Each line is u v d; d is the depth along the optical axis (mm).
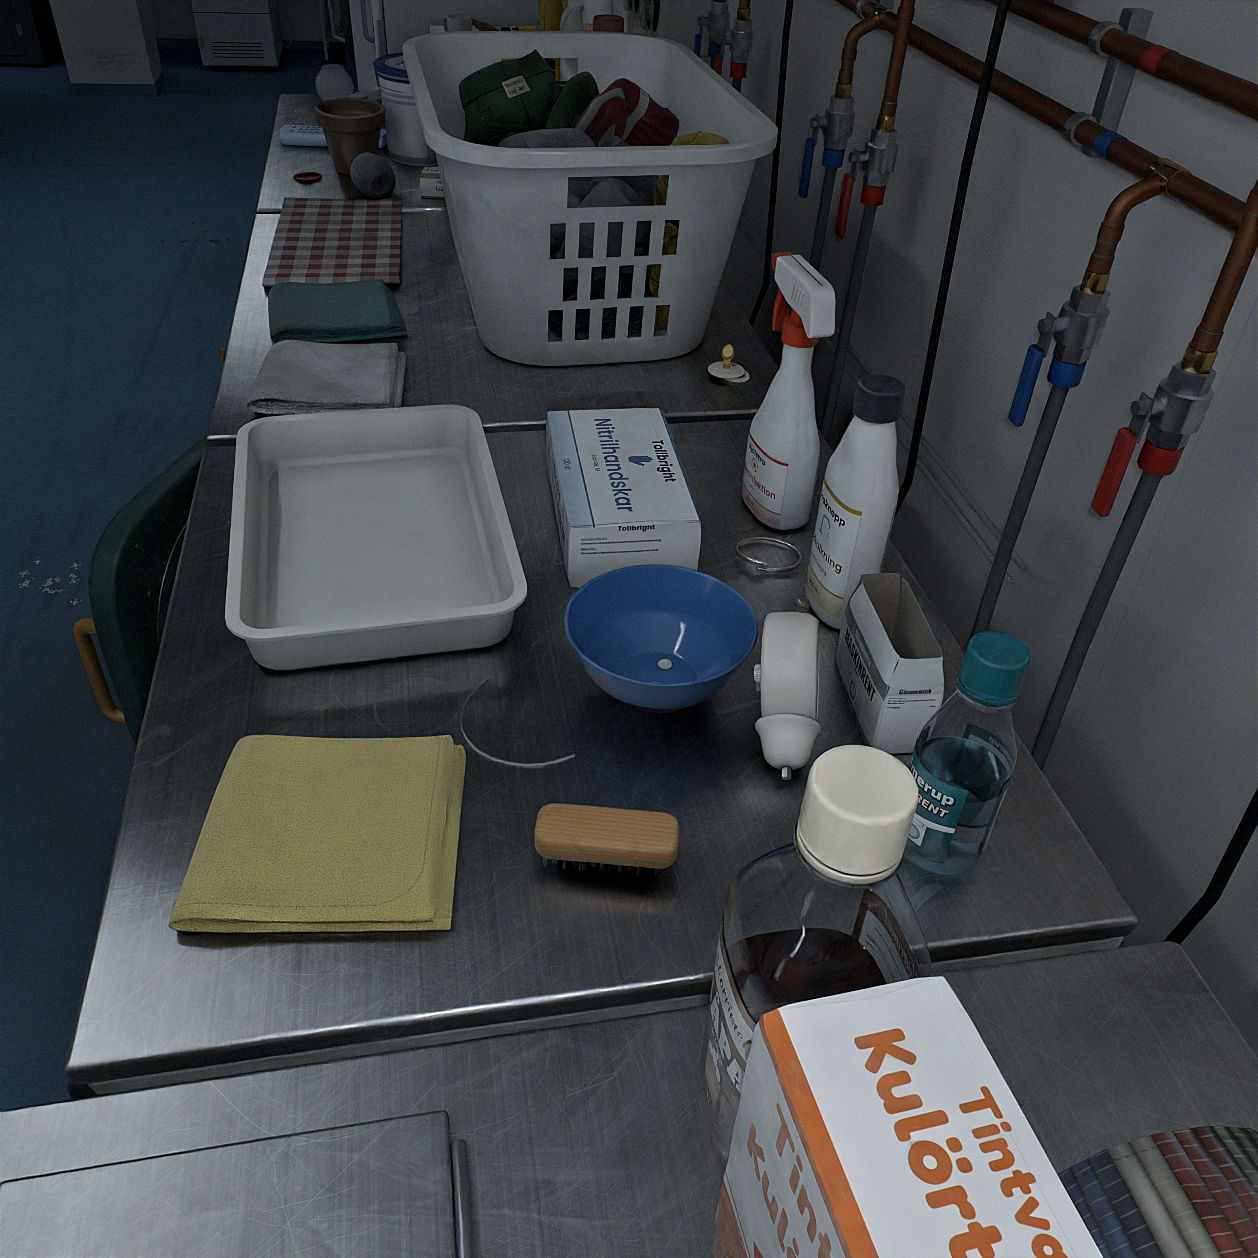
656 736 840
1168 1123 597
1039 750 1177
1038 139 1254
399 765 788
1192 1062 626
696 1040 622
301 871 711
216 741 817
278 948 681
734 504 1103
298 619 926
